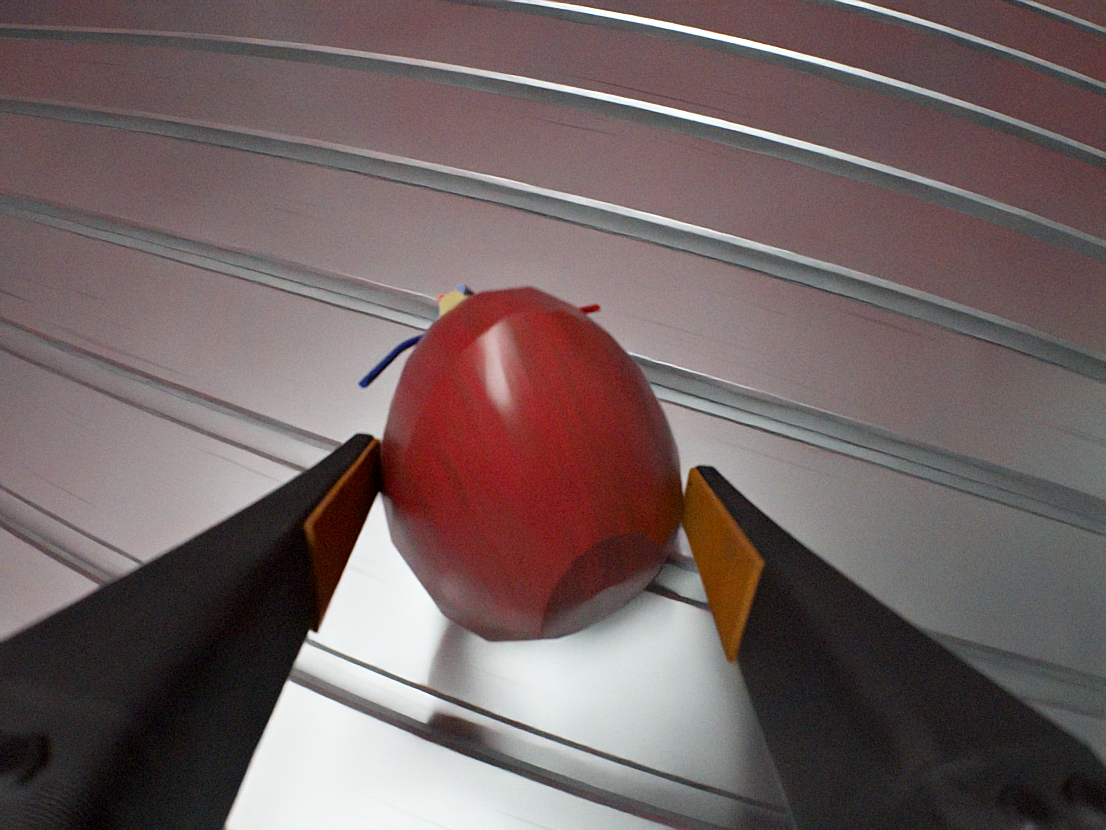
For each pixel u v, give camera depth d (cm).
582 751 14.2
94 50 23.3
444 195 19.0
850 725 5.2
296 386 16.6
